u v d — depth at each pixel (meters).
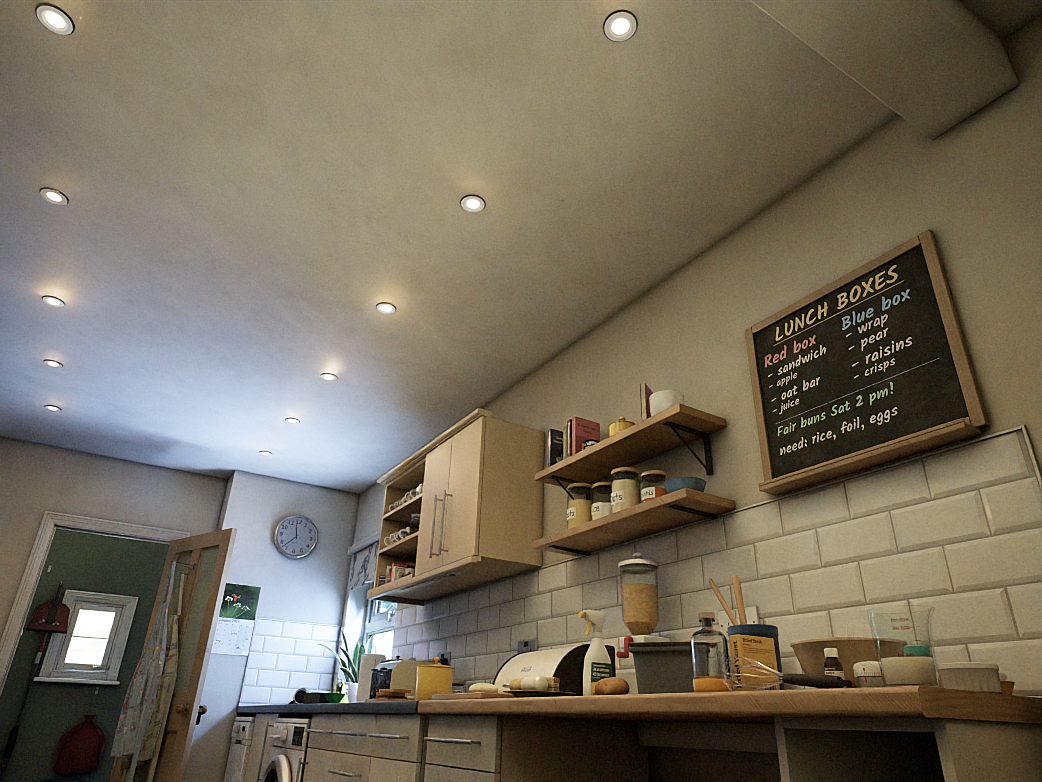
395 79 1.928
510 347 3.271
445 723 2.161
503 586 3.183
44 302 3.036
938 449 1.640
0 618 4.205
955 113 1.782
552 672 2.147
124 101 2.026
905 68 1.667
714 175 2.223
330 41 1.826
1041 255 1.554
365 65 1.890
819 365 1.981
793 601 1.865
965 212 1.735
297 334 3.221
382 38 1.814
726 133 2.066
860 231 1.994
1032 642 1.376
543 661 2.249
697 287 2.556
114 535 4.720
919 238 1.803
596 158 2.172
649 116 2.018
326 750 2.957
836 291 1.997
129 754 3.933
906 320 1.784
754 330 2.222
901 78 1.693
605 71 1.884
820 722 1.134
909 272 1.812
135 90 1.989
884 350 1.816
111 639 5.244
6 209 2.479
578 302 2.908
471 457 3.063
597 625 2.091
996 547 1.473
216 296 2.951
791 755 1.175
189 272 2.797
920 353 1.728
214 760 4.302
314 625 4.905
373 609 5.013
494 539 2.880
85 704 5.018
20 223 2.548
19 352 3.467
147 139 2.157
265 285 2.865
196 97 2.005
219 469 5.011
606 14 1.734
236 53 1.868
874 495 1.740
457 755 2.049
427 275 2.766
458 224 2.479
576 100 1.974
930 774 1.355
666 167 2.198
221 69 1.916
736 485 2.148
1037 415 1.478
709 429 2.265
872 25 1.569
